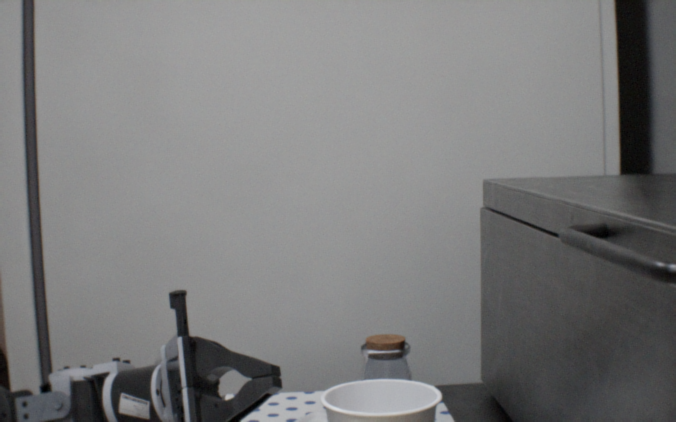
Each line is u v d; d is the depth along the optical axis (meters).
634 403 0.570
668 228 0.523
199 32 1.154
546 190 0.841
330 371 1.197
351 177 1.179
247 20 1.156
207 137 1.165
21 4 1.139
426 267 1.193
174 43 1.153
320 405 1.031
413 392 0.686
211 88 1.160
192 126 1.163
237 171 1.170
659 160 1.362
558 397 0.748
